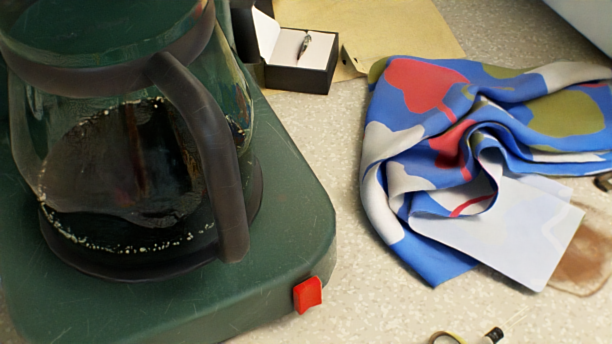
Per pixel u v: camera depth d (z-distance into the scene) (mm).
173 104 362
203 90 352
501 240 513
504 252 505
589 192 549
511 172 558
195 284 450
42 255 468
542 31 676
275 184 501
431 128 547
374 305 491
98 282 453
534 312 484
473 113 541
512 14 694
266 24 637
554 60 645
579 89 596
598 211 537
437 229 520
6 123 550
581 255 512
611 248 515
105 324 434
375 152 550
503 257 502
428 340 473
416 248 511
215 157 353
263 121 542
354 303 493
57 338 429
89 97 374
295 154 519
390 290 498
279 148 524
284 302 466
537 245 513
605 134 568
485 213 530
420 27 682
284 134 533
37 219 488
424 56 656
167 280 453
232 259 404
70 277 457
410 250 508
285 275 453
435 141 543
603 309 484
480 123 541
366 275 507
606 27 617
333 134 598
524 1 707
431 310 487
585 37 668
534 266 500
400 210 535
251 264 459
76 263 460
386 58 628
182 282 451
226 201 372
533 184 547
